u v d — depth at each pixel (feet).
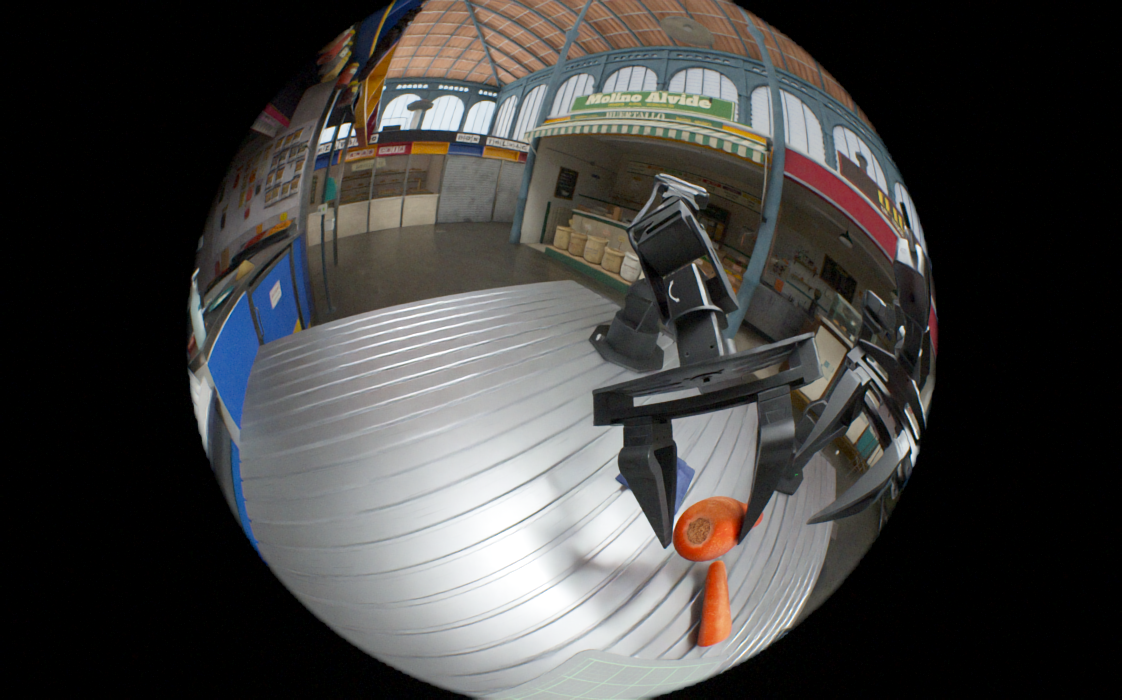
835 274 7.183
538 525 0.794
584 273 12.497
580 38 10.182
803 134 4.716
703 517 0.312
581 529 0.805
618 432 1.335
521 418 1.293
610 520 0.856
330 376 1.056
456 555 0.596
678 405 0.402
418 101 10.584
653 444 0.407
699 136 5.113
